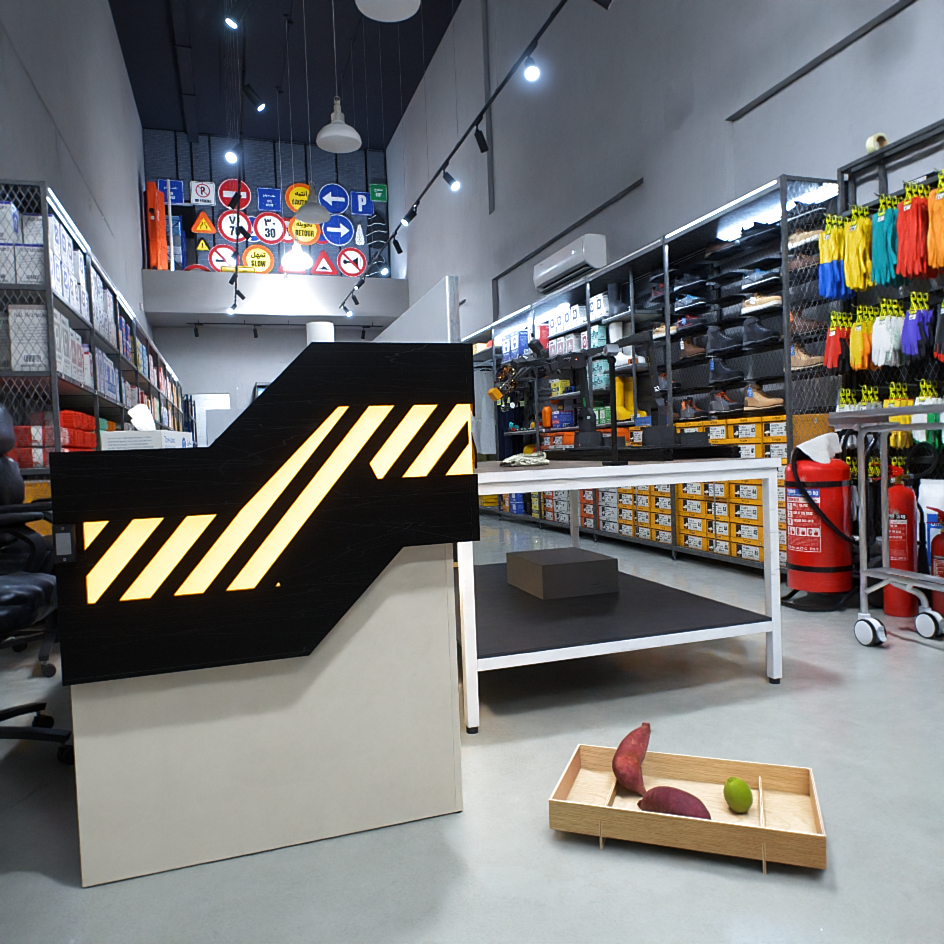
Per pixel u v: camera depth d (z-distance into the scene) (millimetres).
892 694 2327
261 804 1537
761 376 4847
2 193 3712
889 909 1279
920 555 3329
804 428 4058
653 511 5372
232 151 5964
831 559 3453
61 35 6657
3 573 2872
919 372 3715
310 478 1508
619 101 6374
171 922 1321
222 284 12833
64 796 1838
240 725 1521
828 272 3888
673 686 2484
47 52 6050
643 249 5265
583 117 7153
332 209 14806
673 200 5689
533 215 8228
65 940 1282
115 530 1394
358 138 6423
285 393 1488
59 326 3848
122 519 1397
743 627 2418
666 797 1508
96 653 1387
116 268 9443
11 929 1318
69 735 2036
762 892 1341
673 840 1451
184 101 12370
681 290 5319
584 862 1460
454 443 1605
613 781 1735
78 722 1424
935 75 3655
